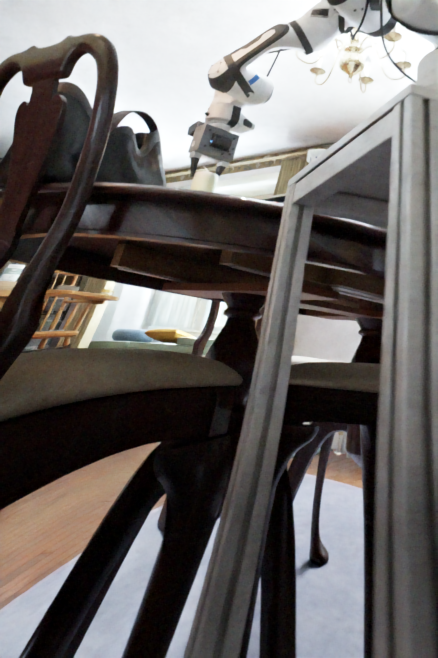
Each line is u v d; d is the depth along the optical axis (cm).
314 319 360.2
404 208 44.2
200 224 83.9
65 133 94.3
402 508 32.0
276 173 473.3
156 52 332.4
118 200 84.8
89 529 217.1
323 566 172.5
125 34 315.5
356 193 83.1
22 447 64.5
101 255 143.0
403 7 85.3
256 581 90.8
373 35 122.3
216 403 83.7
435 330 38.4
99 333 474.8
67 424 67.4
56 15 301.7
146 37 317.1
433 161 47.6
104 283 472.4
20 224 80.8
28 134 89.9
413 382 35.5
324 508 207.9
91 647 158.3
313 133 437.5
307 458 154.6
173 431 77.5
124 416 72.3
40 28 315.5
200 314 486.1
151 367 77.3
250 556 56.4
